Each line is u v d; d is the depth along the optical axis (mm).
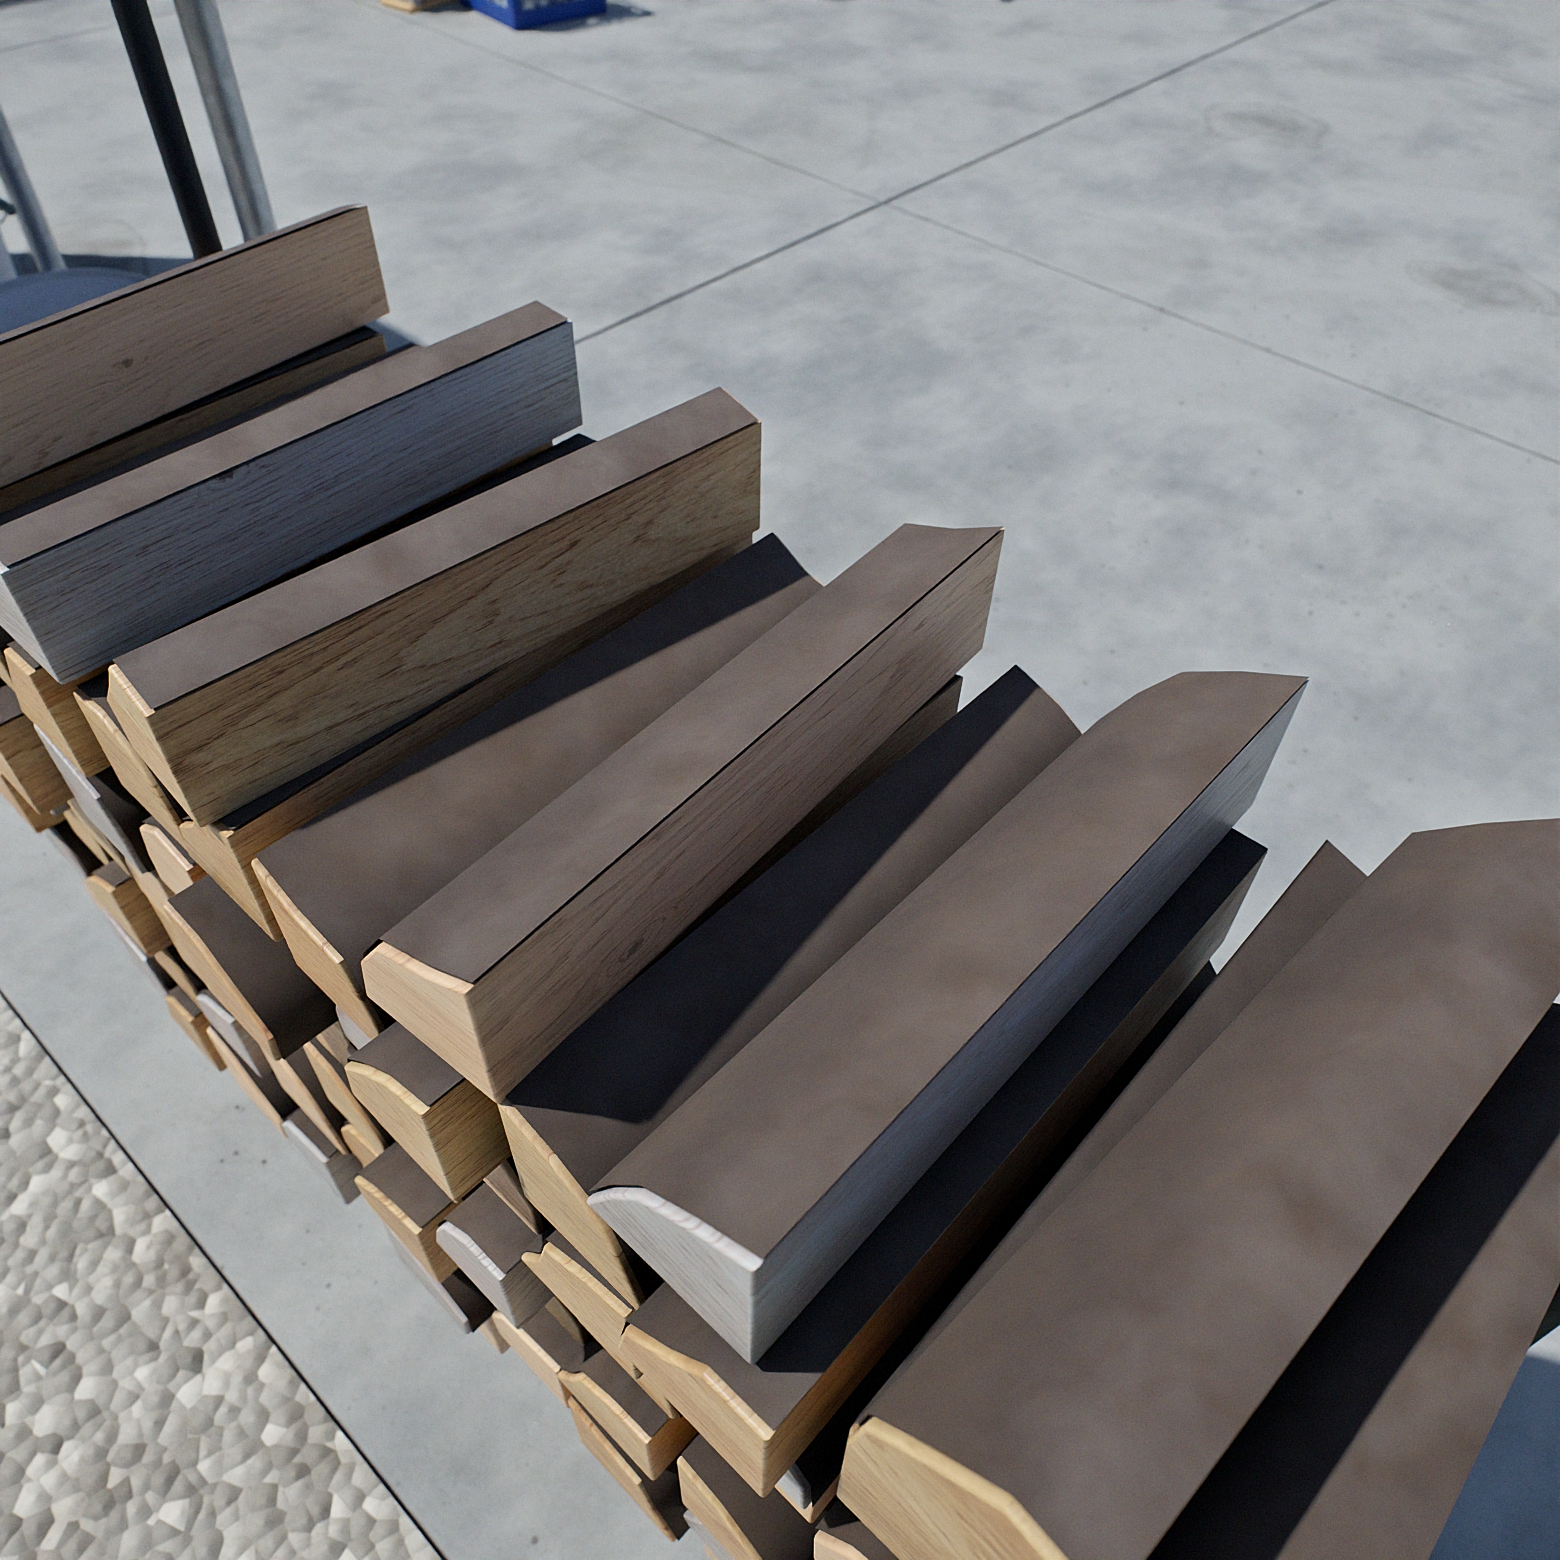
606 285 2602
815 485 2117
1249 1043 515
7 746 851
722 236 2779
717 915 612
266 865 636
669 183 2972
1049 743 726
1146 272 2709
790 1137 447
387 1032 627
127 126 3129
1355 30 3927
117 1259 1193
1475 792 1662
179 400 921
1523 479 2186
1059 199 2966
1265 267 2742
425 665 693
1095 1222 458
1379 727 1744
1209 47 3775
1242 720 590
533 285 2594
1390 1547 443
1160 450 2220
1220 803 601
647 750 595
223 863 688
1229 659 1835
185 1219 1221
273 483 752
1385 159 3193
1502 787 1670
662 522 765
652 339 2450
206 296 899
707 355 2412
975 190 2990
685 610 789
